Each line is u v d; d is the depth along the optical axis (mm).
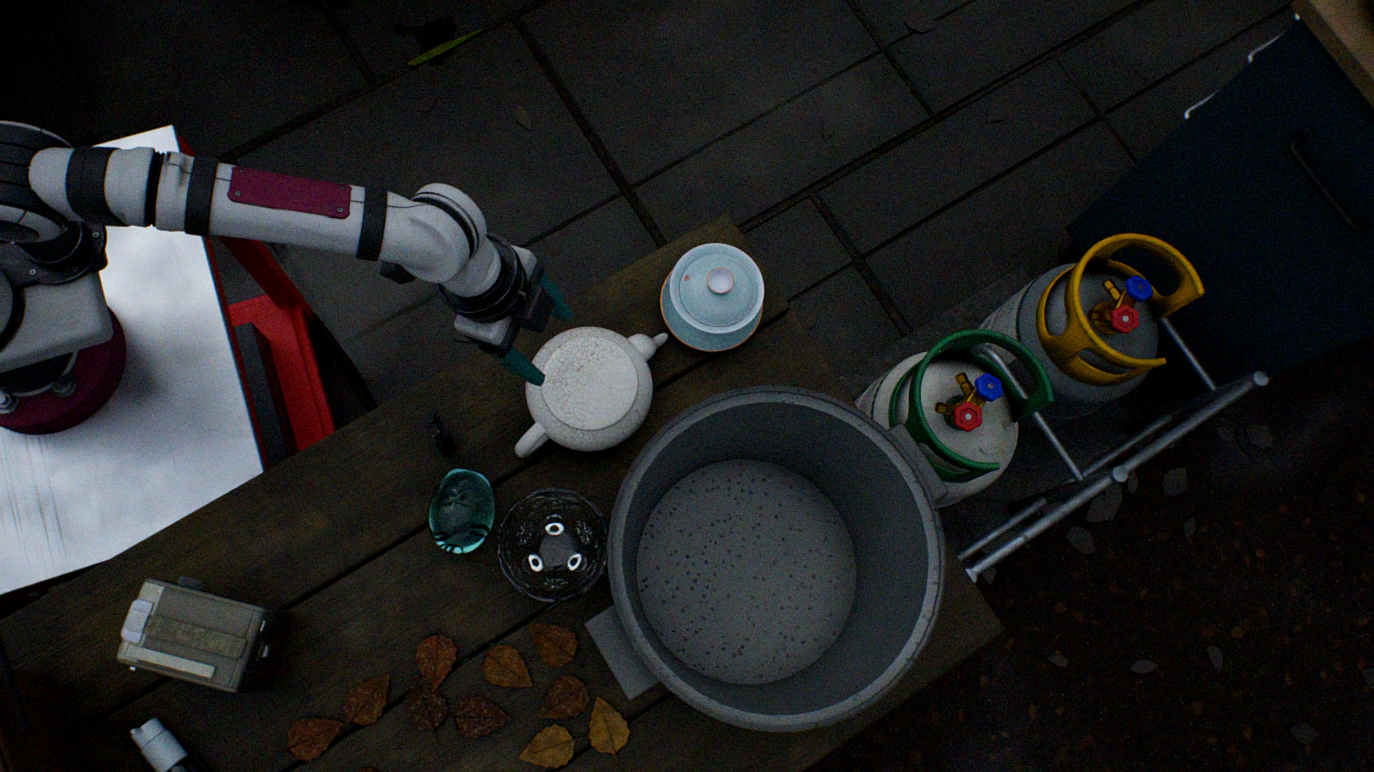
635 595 1104
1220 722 1983
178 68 2139
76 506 1208
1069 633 2002
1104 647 2001
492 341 924
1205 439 2114
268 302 1879
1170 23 2347
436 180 2122
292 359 1858
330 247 800
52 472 1215
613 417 1137
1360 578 2072
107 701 1104
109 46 2139
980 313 2134
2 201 729
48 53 2125
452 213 815
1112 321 1647
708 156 2181
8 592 1180
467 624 1151
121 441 1229
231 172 776
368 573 1156
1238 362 1848
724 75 2229
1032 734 1952
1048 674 1980
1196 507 2081
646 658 962
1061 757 1946
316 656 1131
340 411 1996
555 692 1137
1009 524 1870
